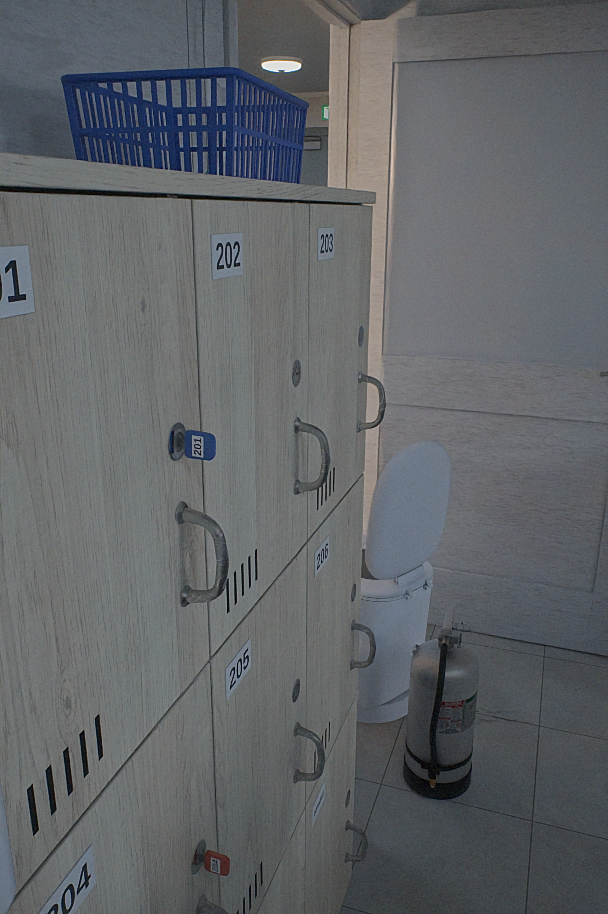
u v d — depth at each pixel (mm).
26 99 978
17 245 445
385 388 2633
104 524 565
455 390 2551
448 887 1746
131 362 577
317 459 1069
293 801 1143
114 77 860
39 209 459
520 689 2473
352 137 2463
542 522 2598
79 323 510
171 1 1284
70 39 1047
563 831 1906
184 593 701
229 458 774
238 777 901
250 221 760
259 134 933
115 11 1138
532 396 2470
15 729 491
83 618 552
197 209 651
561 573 2629
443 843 1867
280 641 999
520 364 2453
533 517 2603
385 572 2105
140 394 594
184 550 698
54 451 499
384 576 2115
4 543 462
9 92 948
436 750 1910
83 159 914
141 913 694
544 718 2332
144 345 592
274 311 849
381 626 2171
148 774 678
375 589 2151
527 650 2694
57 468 504
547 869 1795
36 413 477
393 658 2234
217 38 1454
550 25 2146
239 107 859
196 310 673
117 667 606
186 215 634
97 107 884
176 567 687
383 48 2311
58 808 548
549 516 2583
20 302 451
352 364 1195
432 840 1876
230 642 831
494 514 2648
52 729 530
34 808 520
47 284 474
